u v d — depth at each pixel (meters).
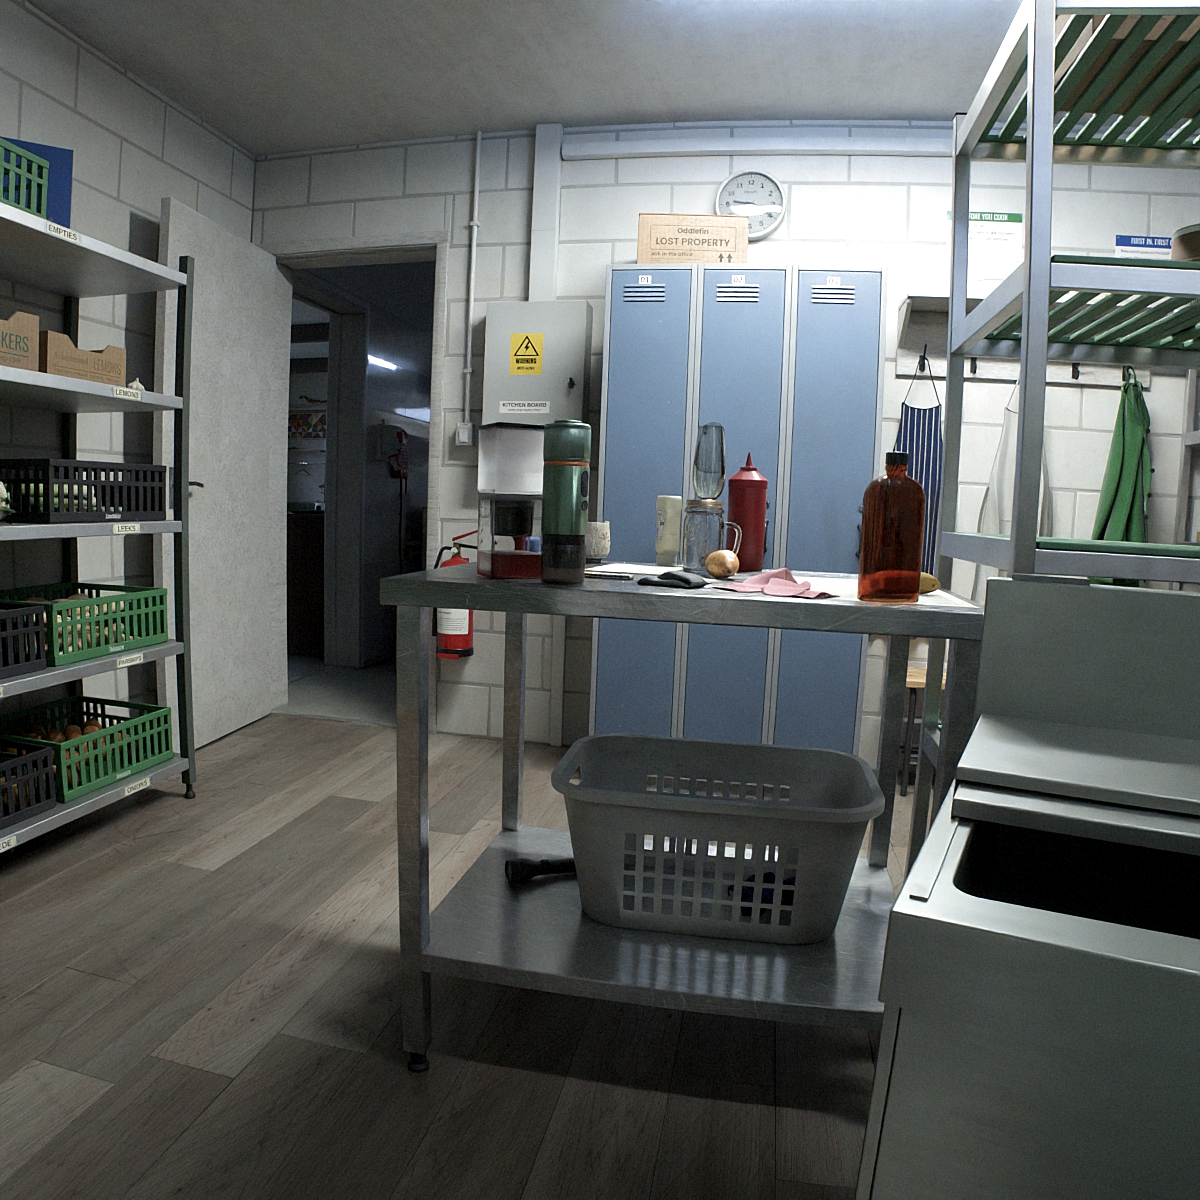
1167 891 0.797
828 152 3.037
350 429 4.782
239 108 3.035
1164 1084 0.433
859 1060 1.468
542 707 3.518
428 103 3.035
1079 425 2.995
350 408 4.768
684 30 2.480
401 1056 1.441
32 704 2.554
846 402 2.718
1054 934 0.469
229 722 3.412
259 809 2.610
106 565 2.868
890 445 3.140
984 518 3.073
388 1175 1.151
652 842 1.895
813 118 3.043
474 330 3.401
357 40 2.565
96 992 1.539
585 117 3.143
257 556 3.588
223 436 3.251
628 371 2.844
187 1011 1.514
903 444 3.091
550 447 1.251
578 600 1.228
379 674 4.784
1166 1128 0.434
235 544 3.400
